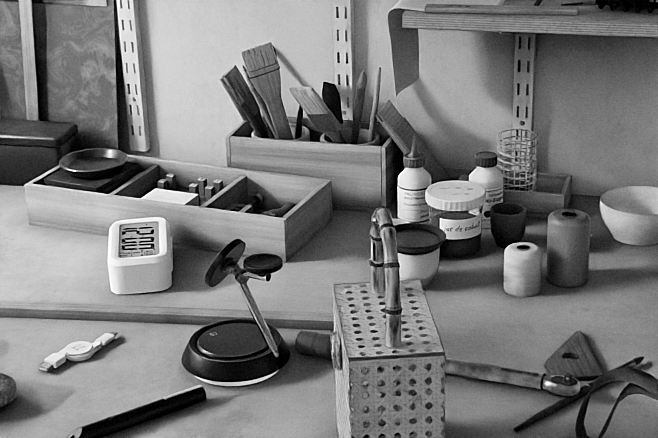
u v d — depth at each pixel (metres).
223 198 1.812
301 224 1.753
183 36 1.990
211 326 1.503
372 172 1.847
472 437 1.332
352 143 1.882
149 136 2.068
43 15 2.023
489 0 1.712
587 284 1.642
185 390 1.397
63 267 1.731
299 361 1.484
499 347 1.501
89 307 1.595
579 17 1.622
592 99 1.859
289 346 1.516
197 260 1.739
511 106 1.893
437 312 1.584
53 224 1.849
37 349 1.528
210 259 1.741
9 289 1.676
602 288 1.630
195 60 1.999
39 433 1.363
